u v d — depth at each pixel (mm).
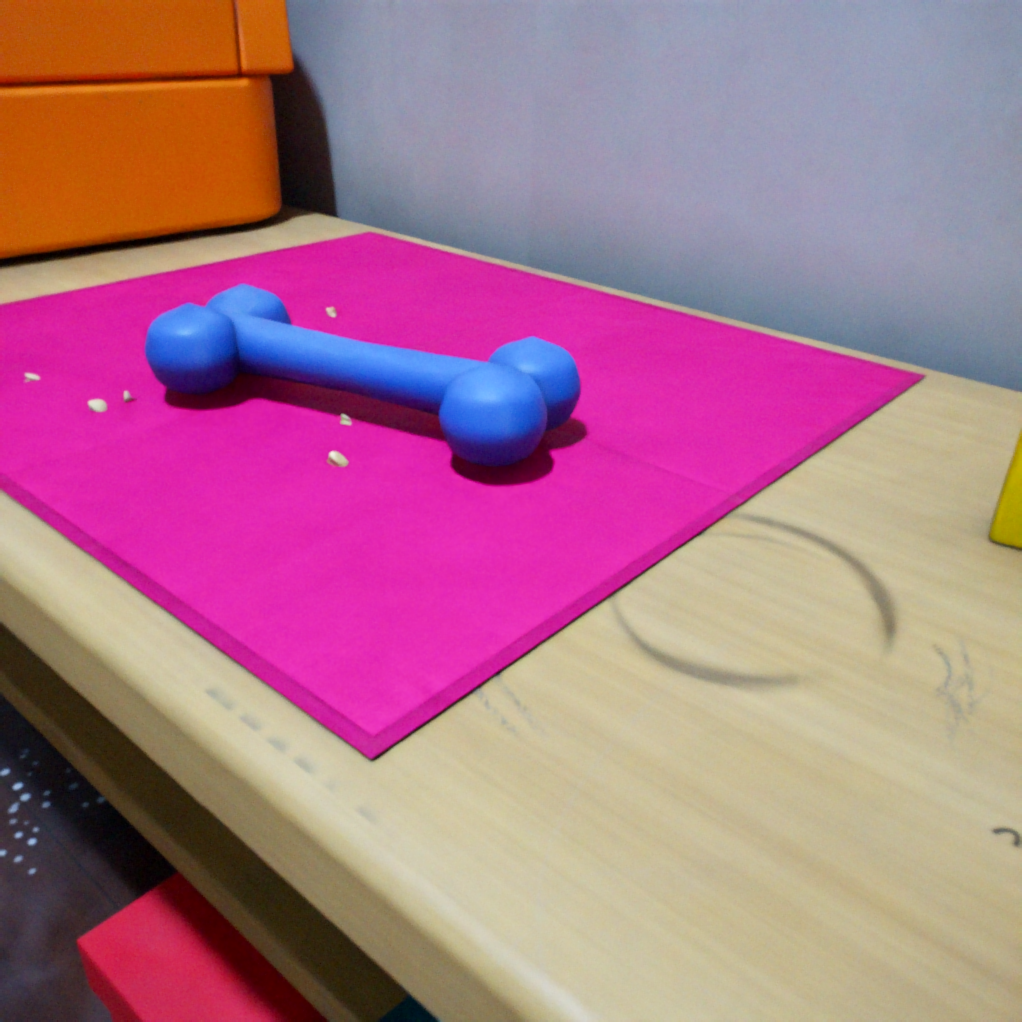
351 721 193
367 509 270
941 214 387
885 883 163
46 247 489
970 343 397
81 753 418
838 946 152
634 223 485
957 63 365
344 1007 318
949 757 191
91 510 264
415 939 160
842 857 168
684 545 261
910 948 152
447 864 164
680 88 443
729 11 416
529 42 489
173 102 506
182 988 467
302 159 639
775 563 254
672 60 441
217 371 321
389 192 595
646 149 466
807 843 170
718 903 158
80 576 238
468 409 273
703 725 197
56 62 460
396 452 303
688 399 351
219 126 528
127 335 393
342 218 633
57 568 241
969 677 214
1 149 457
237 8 515
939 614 235
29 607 239
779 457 309
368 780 180
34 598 235
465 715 197
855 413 344
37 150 469
